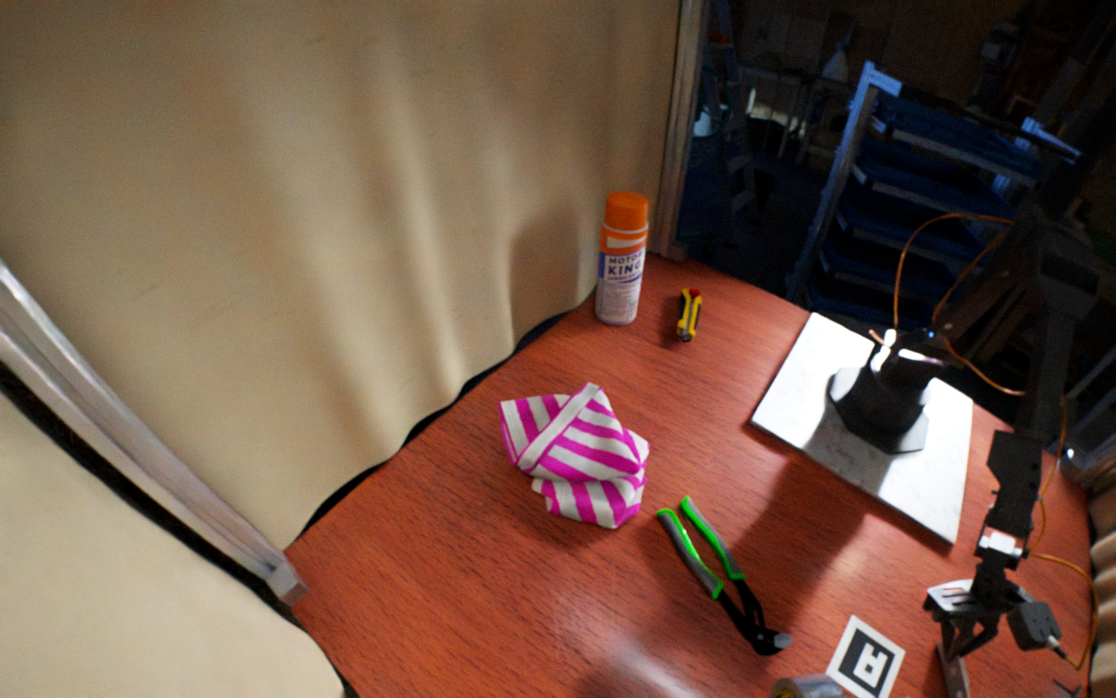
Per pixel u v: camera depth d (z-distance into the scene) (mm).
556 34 480
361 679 486
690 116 760
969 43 2478
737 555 569
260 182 333
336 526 615
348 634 520
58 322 251
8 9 124
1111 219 1244
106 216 250
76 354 261
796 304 1750
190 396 386
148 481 340
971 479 612
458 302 656
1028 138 774
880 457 638
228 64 252
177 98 244
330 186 398
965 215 428
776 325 858
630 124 713
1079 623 432
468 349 735
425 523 616
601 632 518
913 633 476
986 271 414
